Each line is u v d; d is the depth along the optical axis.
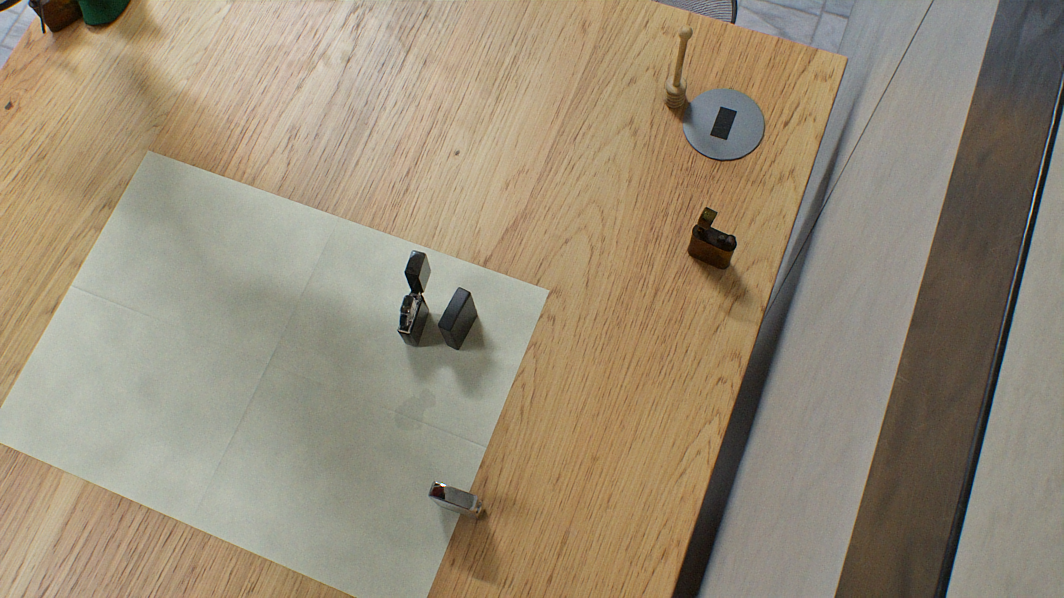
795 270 0.937
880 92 0.709
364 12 0.956
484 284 0.843
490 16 0.943
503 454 0.790
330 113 0.917
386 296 0.846
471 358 0.820
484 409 0.804
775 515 0.496
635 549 0.755
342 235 0.870
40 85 0.953
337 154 0.901
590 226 0.856
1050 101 0.253
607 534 0.761
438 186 0.881
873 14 1.097
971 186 0.309
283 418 0.814
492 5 0.948
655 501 0.767
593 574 0.751
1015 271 0.233
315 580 0.765
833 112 1.209
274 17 0.962
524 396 0.805
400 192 0.882
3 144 0.932
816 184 1.057
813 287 0.707
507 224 0.863
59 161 0.921
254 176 0.899
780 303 0.983
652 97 0.898
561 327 0.825
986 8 0.399
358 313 0.843
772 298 1.130
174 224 0.887
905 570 0.236
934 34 0.530
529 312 0.831
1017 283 0.232
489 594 0.751
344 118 0.914
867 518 0.293
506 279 0.844
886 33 0.835
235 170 0.903
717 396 0.793
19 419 0.831
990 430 0.216
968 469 0.218
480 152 0.890
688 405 0.793
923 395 0.278
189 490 0.798
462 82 0.919
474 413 0.803
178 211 0.892
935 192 0.371
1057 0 0.282
